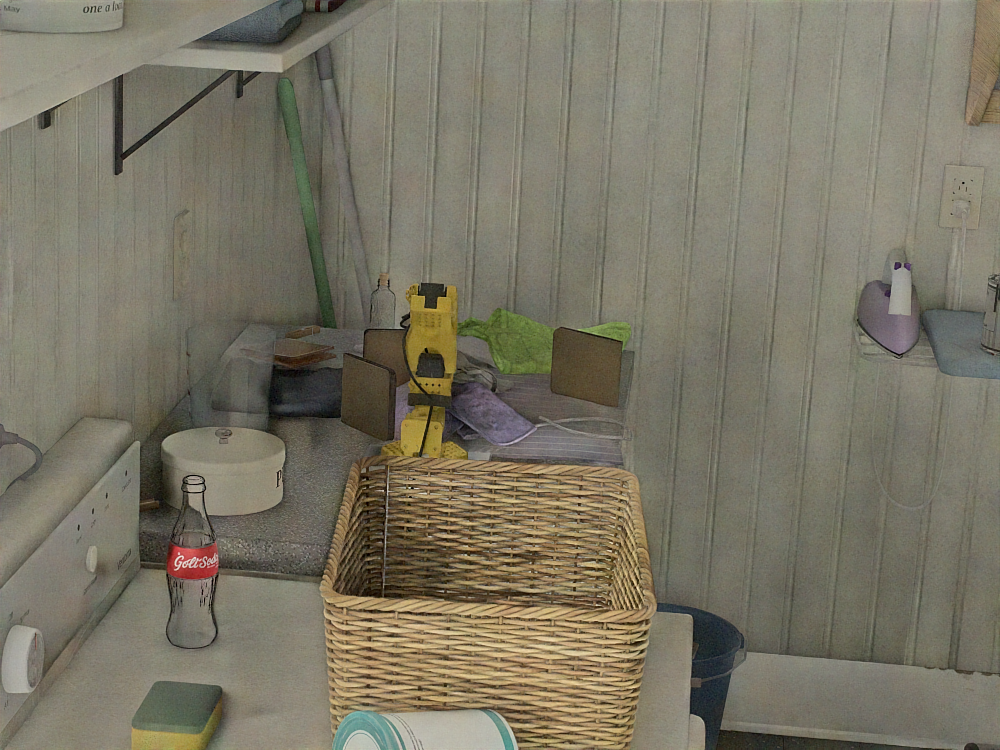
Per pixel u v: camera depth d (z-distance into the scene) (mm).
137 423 2824
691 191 4001
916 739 4220
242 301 3429
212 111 3119
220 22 2004
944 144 3932
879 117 3931
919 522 4123
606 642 1888
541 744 1930
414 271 4095
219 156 3187
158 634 2216
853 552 4152
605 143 3994
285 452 2840
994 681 4182
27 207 2290
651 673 2182
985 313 3664
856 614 4184
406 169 4045
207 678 2116
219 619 2263
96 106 2522
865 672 4203
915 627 4178
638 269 4050
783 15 3901
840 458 4106
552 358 3163
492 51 3971
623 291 4064
